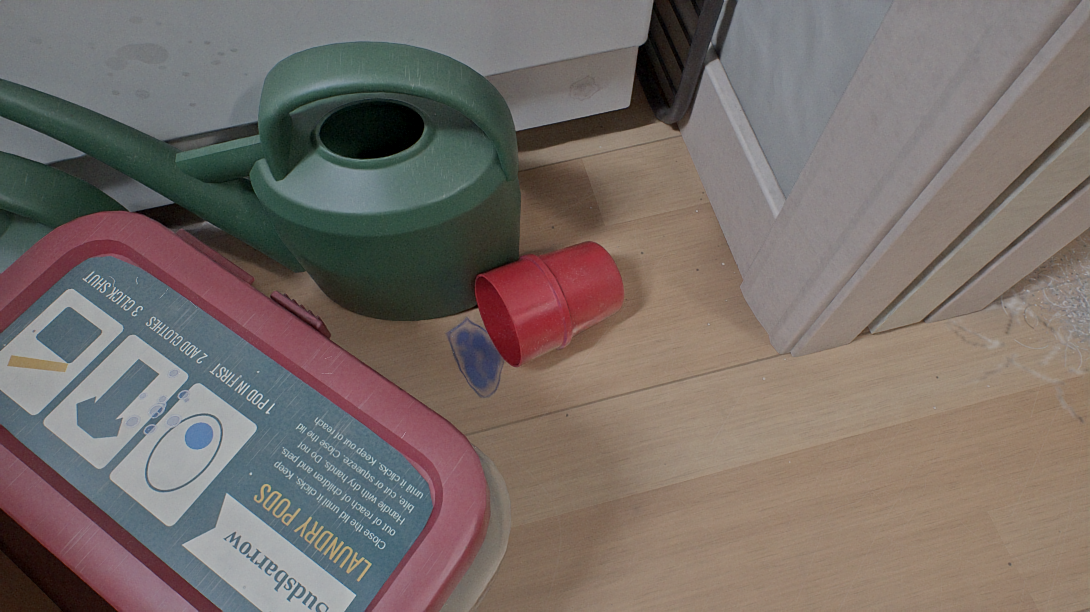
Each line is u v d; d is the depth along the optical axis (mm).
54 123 359
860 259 371
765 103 443
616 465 460
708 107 501
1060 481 455
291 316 315
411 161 387
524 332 434
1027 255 419
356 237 393
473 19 412
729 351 493
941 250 375
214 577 275
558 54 454
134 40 369
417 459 292
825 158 361
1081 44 236
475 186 394
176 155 401
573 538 442
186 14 364
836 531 443
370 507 286
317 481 290
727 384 483
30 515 280
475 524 278
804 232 404
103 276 330
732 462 461
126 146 380
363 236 392
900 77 294
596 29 443
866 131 325
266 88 358
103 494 289
